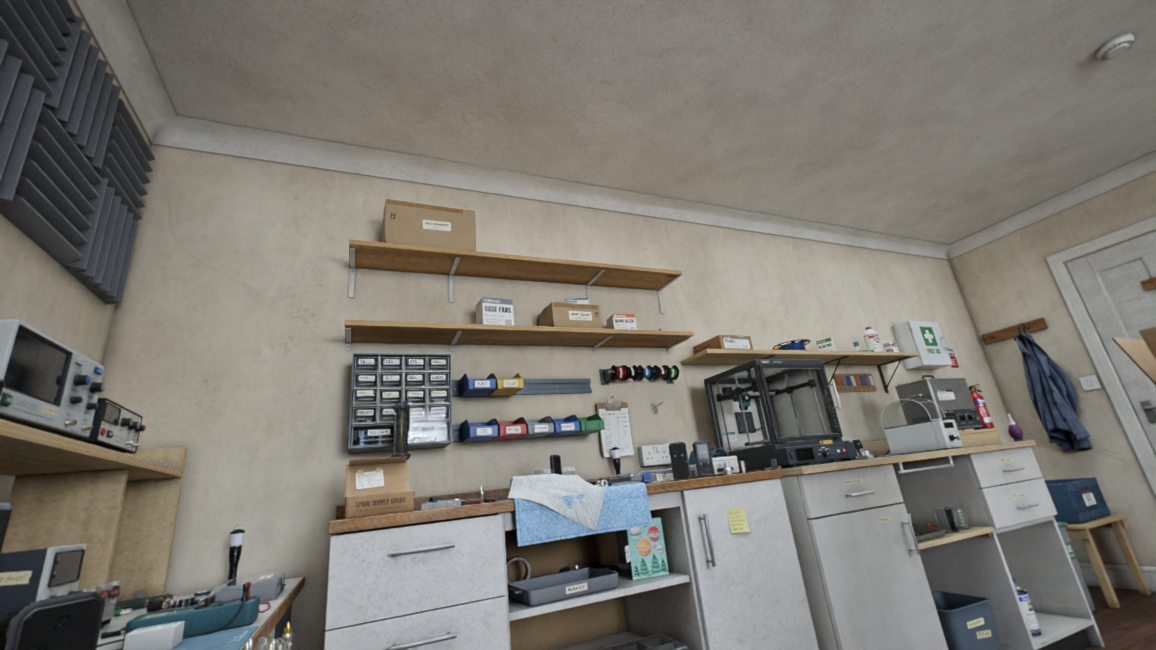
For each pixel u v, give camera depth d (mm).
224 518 1578
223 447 1640
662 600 1721
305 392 1792
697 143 2348
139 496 1480
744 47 1847
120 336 1632
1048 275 3349
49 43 1188
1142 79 2260
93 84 1402
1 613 800
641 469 2223
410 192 2237
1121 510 2987
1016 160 2797
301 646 1546
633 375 2264
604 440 2174
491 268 2154
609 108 2068
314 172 2089
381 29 1619
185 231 1816
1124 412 2982
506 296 2250
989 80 2157
